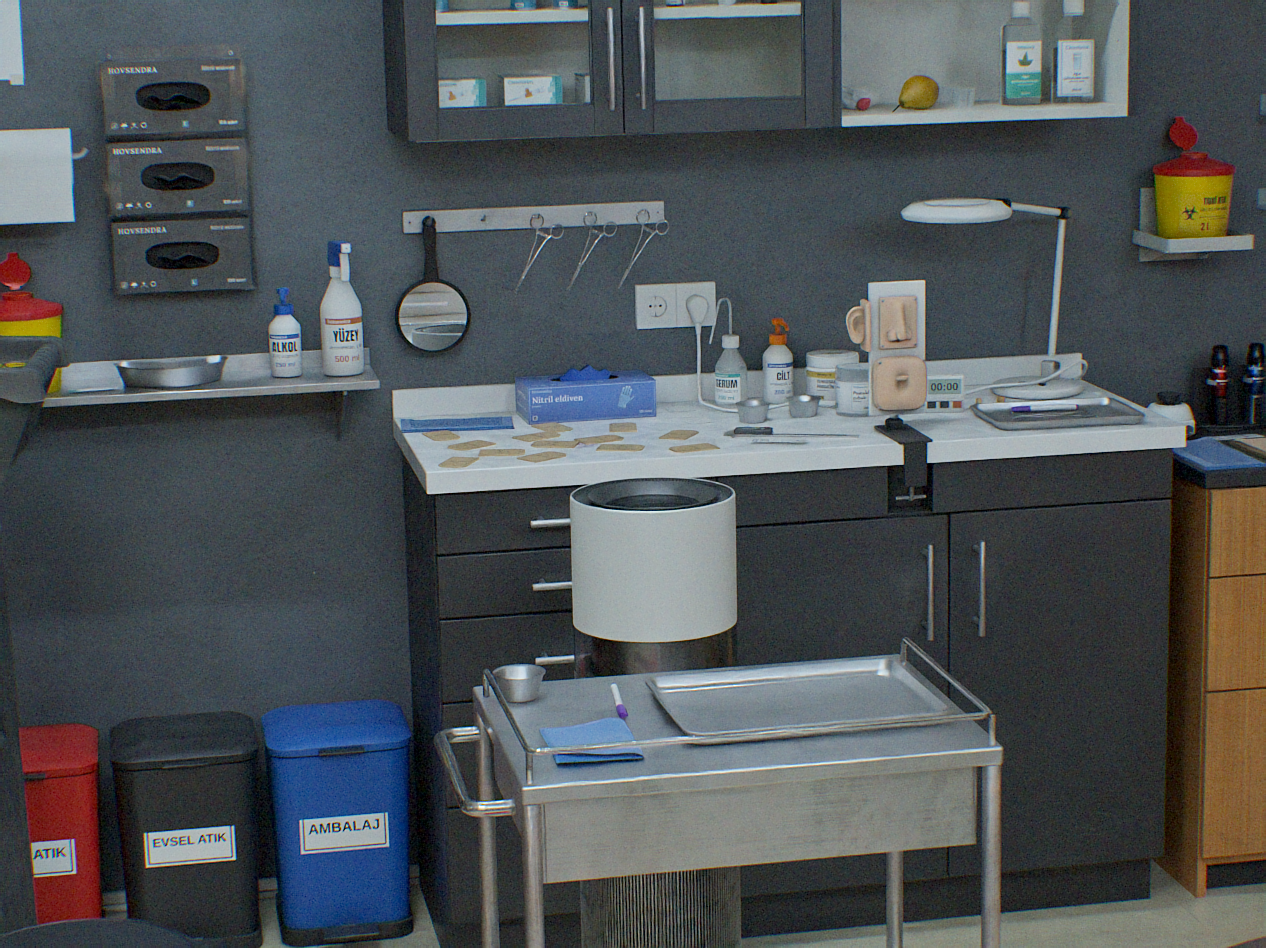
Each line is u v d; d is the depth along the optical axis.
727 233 4.790
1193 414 4.995
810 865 4.531
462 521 4.285
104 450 4.642
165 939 3.019
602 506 3.699
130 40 4.510
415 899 4.829
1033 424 4.469
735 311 4.822
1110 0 4.627
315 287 4.659
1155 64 4.889
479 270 4.712
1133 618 4.560
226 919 4.575
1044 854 4.617
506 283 4.726
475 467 4.262
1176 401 4.882
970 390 4.780
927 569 4.421
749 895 4.520
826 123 4.458
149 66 4.451
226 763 4.510
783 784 2.896
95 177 4.544
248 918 4.589
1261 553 4.618
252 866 4.574
